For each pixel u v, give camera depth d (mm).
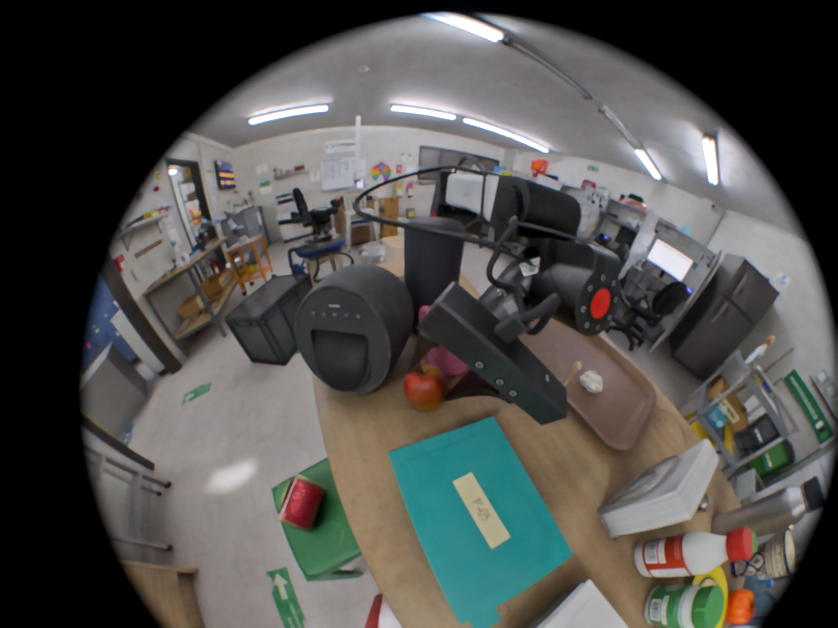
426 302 332
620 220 1851
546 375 150
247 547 560
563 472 272
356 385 272
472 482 189
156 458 565
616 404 362
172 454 639
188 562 364
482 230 4051
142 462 432
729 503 234
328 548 374
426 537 155
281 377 1159
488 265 167
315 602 518
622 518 198
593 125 1261
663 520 145
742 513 153
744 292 984
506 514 174
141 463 422
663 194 2011
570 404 323
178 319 994
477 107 1605
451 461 200
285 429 961
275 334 1061
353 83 749
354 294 209
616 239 2065
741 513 155
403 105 1548
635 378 420
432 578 179
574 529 224
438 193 271
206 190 975
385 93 1123
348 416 284
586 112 1019
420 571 182
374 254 2148
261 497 722
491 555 151
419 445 206
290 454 888
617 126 973
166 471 564
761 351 512
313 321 232
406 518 217
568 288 133
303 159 2288
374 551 188
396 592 164
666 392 1607
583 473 274
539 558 150
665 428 347
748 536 68
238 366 1153
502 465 203
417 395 265
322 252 1283
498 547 155
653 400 363
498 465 203
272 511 701
